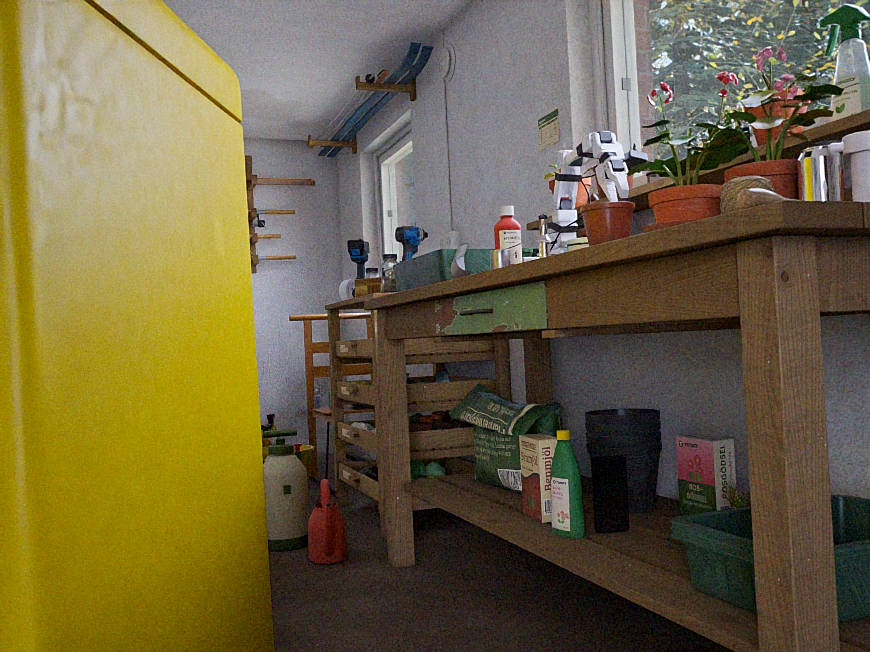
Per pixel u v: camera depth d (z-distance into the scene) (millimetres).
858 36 1560
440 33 3821
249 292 1669
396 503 2667
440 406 3184
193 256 1381
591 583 2393
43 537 899
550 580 2442
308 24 3653
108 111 1113
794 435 1052
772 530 1072
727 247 1148
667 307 1280
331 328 3735
